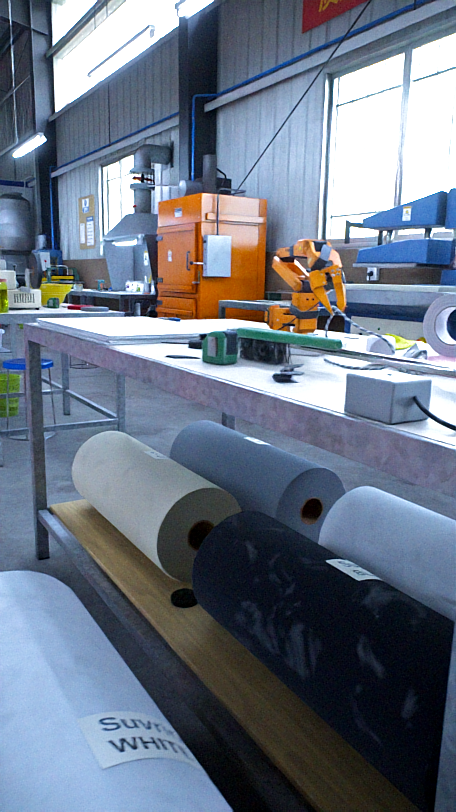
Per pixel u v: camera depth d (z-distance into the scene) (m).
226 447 2.009
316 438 0.790
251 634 1.171
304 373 1.071
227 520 1.374
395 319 3.214
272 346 1.182
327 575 1.118
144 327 1.672
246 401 0.922
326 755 1.040
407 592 1.309
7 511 2.604
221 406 0.986
